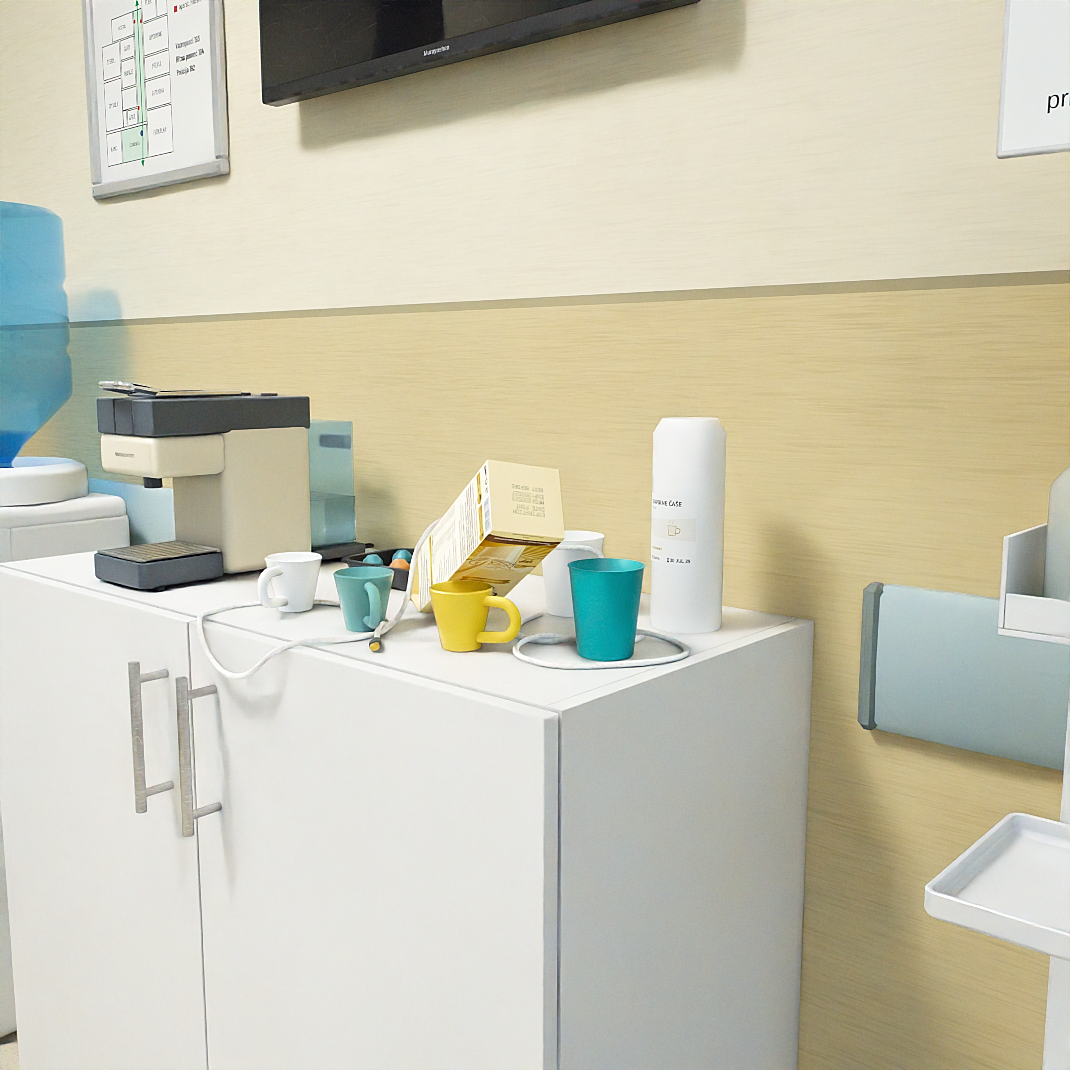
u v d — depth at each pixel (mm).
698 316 1247
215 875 1207
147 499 2021
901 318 1095
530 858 891
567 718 884
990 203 1029
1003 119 828
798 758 1194
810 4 1122
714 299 1231
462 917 952
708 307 1237
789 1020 1238
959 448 1072
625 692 941
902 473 1112
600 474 1361
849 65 1103
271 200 1727
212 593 1330
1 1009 1899
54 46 2108
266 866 1140
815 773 1212
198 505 1433
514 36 1294
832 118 1120
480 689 936
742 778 1106
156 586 1337
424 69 1424
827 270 1141
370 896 1032
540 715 871
